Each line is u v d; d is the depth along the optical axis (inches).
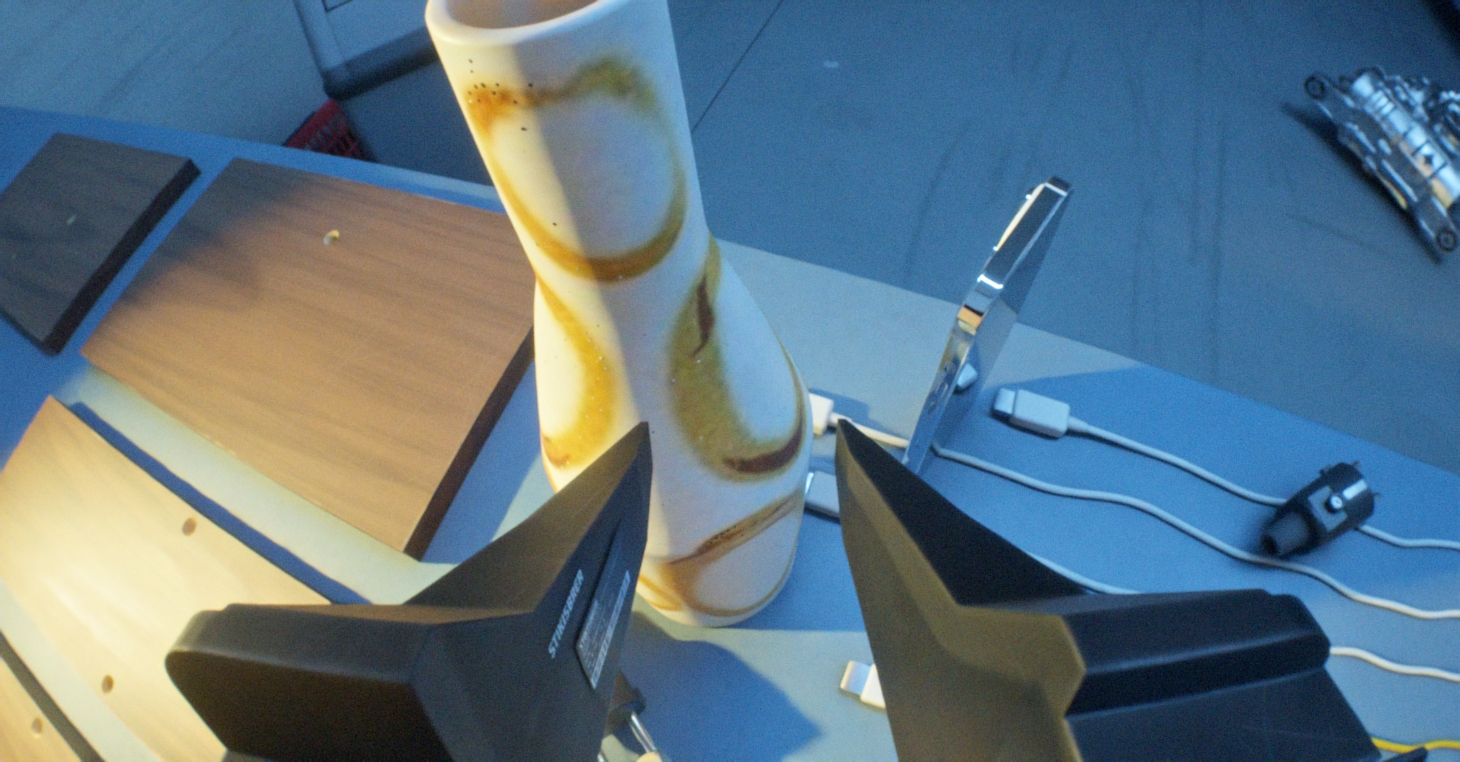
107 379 14.60
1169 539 11.04
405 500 11.67
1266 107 63.51
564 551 3.29
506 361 13.01
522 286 13.91
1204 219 55.14
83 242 16.66
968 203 57.04
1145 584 10.70
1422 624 9.46
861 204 57.54
